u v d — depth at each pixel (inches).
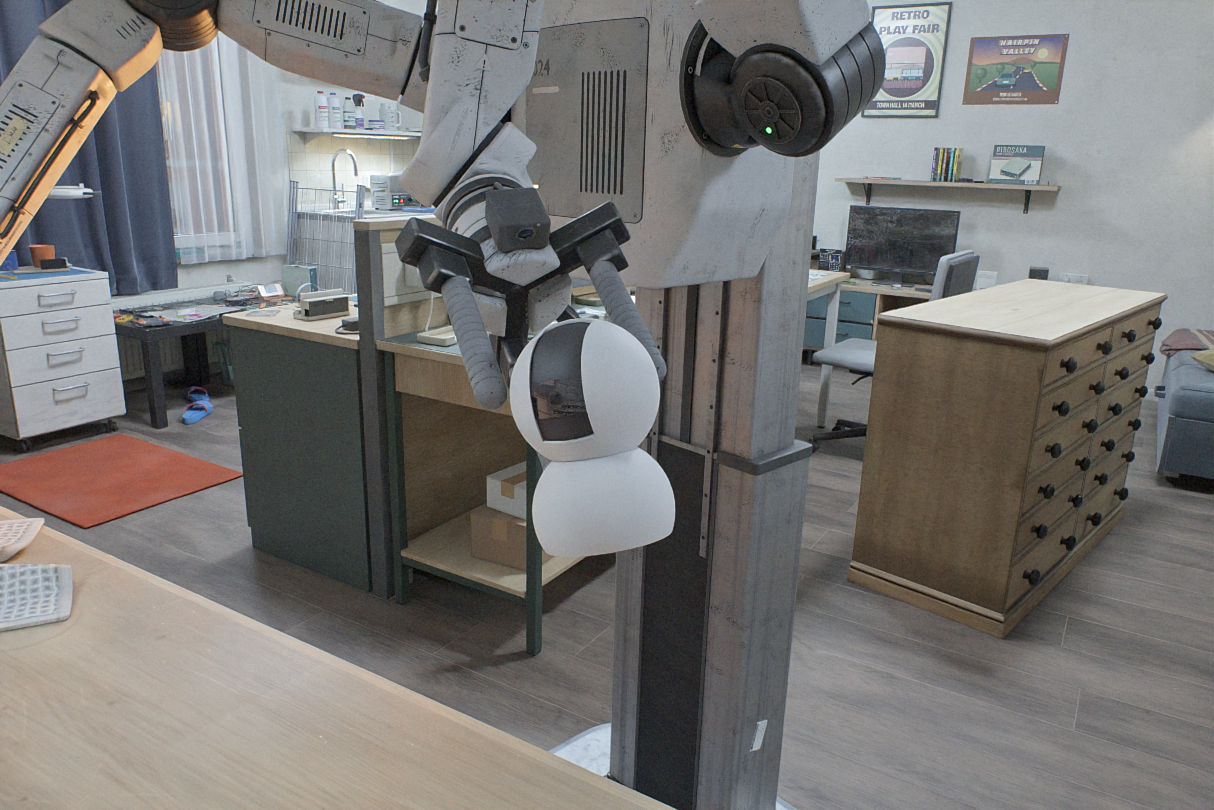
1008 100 191.96
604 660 87.00
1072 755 74.92
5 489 123.90
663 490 17.21
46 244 154.33
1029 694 83.37
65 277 138.37
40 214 152.76
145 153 167.02
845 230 217.04
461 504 106.03
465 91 23.53
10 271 142.05
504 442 111.45
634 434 17.01
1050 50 185.76
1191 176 177.86
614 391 16.43
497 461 110.84
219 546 109.19
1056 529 102.16
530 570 84.94
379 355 89.71
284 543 105.39
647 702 51.07
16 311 133.13
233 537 111.79
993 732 77.66
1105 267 189.40
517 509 90.86
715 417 43.38
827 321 158.36
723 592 45.05
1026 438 87.90
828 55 28.09
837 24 28.07
